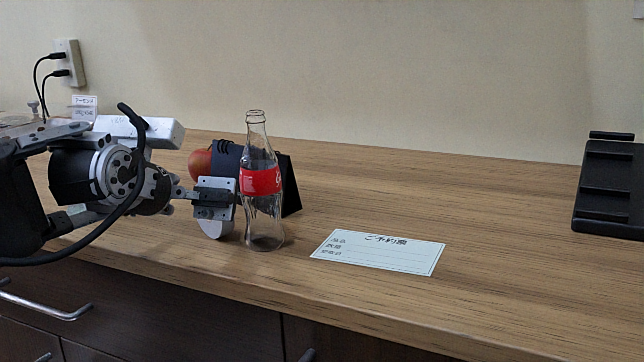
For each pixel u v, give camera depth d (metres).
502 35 0.936
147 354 0.771
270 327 0.639
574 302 0.552
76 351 0.857
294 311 0.602
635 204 0.696
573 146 0.941
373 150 1.083
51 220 0.499
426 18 0.987
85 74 1.444
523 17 0.912
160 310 0.725
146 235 0.754
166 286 0.703
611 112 0.897
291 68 1.149
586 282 0.587
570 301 0.554
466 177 0.912
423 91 1.033
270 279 0.624
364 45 1.058
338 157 1.050
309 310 0.591
